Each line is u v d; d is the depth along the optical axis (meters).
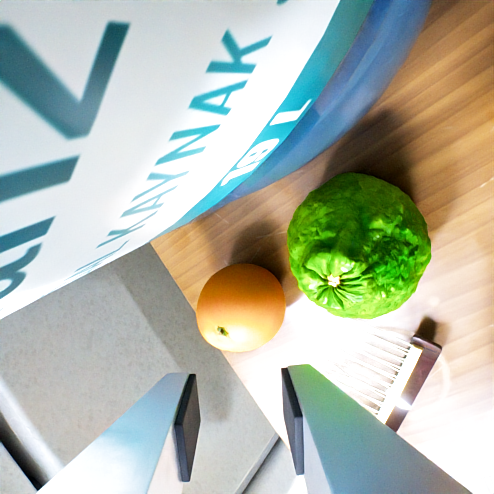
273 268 0.247
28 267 0.054
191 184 0.077
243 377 0.290
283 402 0.119
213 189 0.093
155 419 0.091
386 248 0.153
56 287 0.082
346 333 0.230
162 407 0.097
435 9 0.157
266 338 0.222
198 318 0.227
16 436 0.306
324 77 0.086
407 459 0.065
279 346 0.264
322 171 0.211
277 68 0.064
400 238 0.155
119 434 0.083
